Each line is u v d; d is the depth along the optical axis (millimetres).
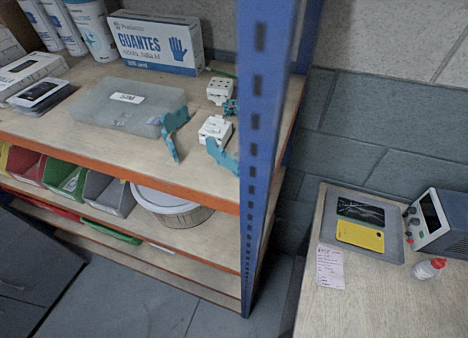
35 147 470
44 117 492
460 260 686
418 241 674
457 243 618
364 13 468
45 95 494
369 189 829
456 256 669
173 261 1002
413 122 597
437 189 655
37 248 1082
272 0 145
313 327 584
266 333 1213
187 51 541
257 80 190
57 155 461
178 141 442
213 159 413
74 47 651
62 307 1294
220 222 727
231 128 442
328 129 701
